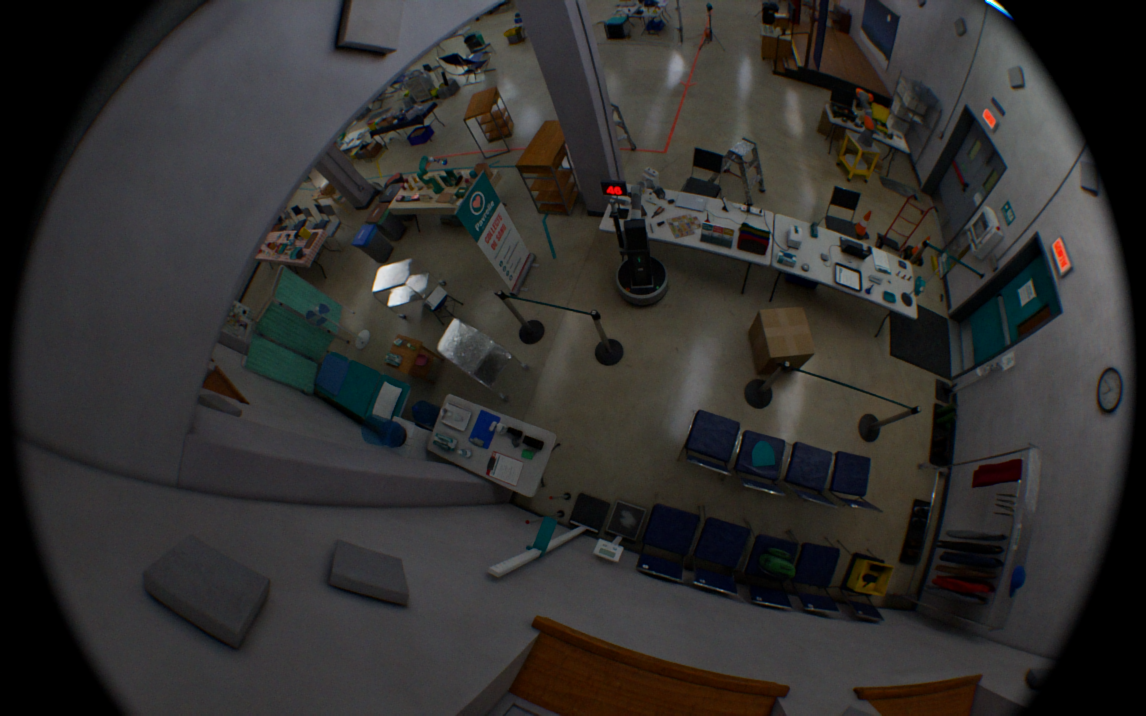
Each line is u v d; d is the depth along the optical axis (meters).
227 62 0.387
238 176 0.668
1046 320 0.998
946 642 1.013
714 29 6.110
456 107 6.840
